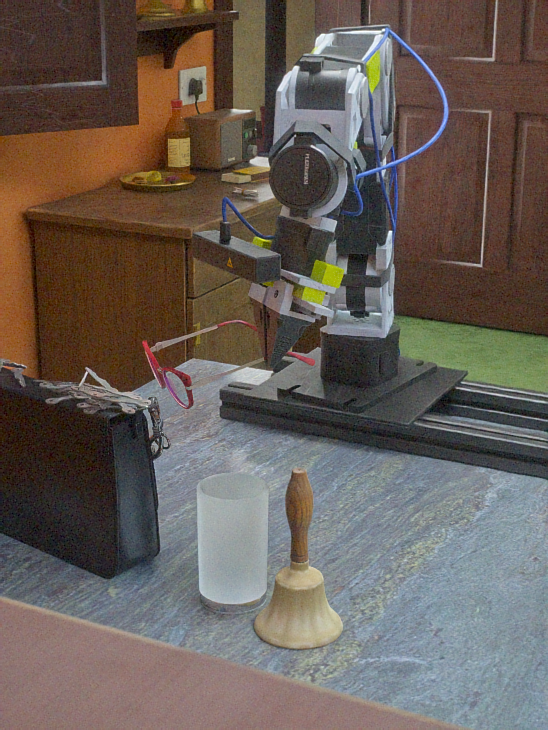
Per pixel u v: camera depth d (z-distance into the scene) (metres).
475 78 4.454
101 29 2.740
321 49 1.426
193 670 0.258
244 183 3.292
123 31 2.761
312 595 1.178
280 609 1.183
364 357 1.664
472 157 4.540
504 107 4.436
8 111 2.670
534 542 1.381
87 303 3.002
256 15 8.730
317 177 1.219
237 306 3.062
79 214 2.923
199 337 2.916
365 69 1.321
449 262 4.689
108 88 2.778
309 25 8.576
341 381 1.693
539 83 4.359
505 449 1.555
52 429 1.298
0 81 2.651
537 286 4.559
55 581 1.292
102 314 2.991
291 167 1.223
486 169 4.532
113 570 1.287
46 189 3.075
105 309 2.983
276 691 0.251
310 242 1.295
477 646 1.179
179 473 1.552
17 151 2.957
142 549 1.308
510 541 1.383
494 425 1.709
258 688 0.252
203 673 0.257
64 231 2.974
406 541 1.382
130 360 2.991
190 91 3.566
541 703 1.093
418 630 1.206
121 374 3.014
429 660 1.156
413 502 1.477
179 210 2.969
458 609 1.244
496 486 1.521
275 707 0.246
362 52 1.417
